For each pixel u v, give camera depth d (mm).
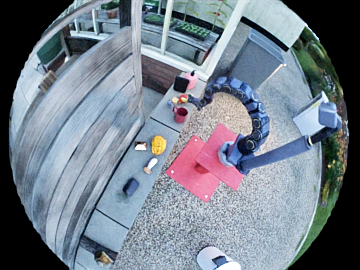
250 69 1345
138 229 1042
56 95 200
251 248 1105
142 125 935
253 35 1134
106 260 483
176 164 1323
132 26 295
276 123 1850
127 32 296
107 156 606
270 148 1642
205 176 1331
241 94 501
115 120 529
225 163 786
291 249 1087
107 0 142
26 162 153
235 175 805
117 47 303
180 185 1268
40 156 204
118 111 514
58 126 242
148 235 1037
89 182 517
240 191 1349
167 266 933
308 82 3087
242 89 493
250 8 2925
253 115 529
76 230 494
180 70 1261
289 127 1906
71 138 309
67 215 385
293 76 2827
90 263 489
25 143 144
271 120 1844
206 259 859
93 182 559
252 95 495
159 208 1153
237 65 1399
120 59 348
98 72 294
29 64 1501
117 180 766
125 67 397
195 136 1471
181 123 988
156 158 864
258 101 506
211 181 1323
